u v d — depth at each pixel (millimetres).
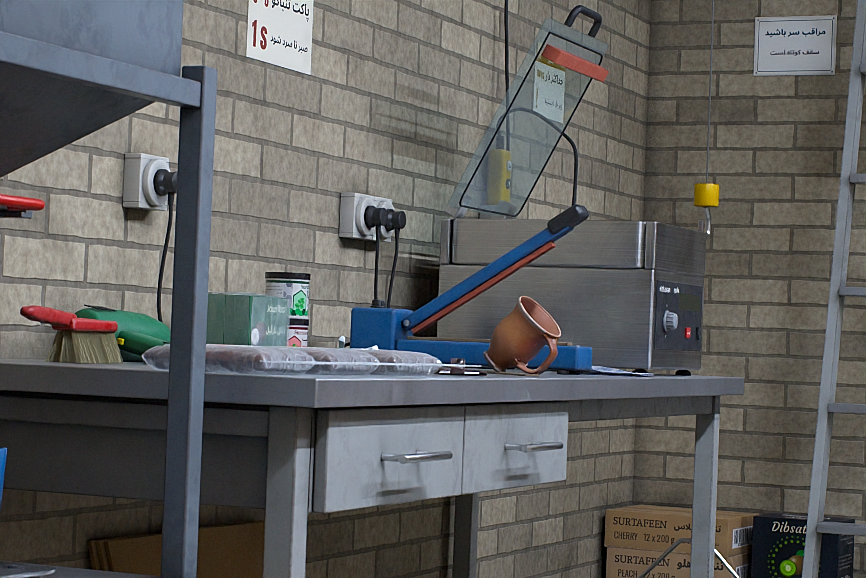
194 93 2400
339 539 3948
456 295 3718
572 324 3942
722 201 5504
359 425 2625
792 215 5426
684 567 5213
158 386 2555
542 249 3664
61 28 2199
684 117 5555
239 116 3551
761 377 5443
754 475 5440
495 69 4603
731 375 5476
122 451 2654
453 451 2905
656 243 3890
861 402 5334
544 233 3655
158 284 3226
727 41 5515
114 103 2356
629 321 3897
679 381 3810
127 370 2575
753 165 5473
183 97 2378
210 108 2427
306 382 2473
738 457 5459
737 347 5472
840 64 5390
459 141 4428
